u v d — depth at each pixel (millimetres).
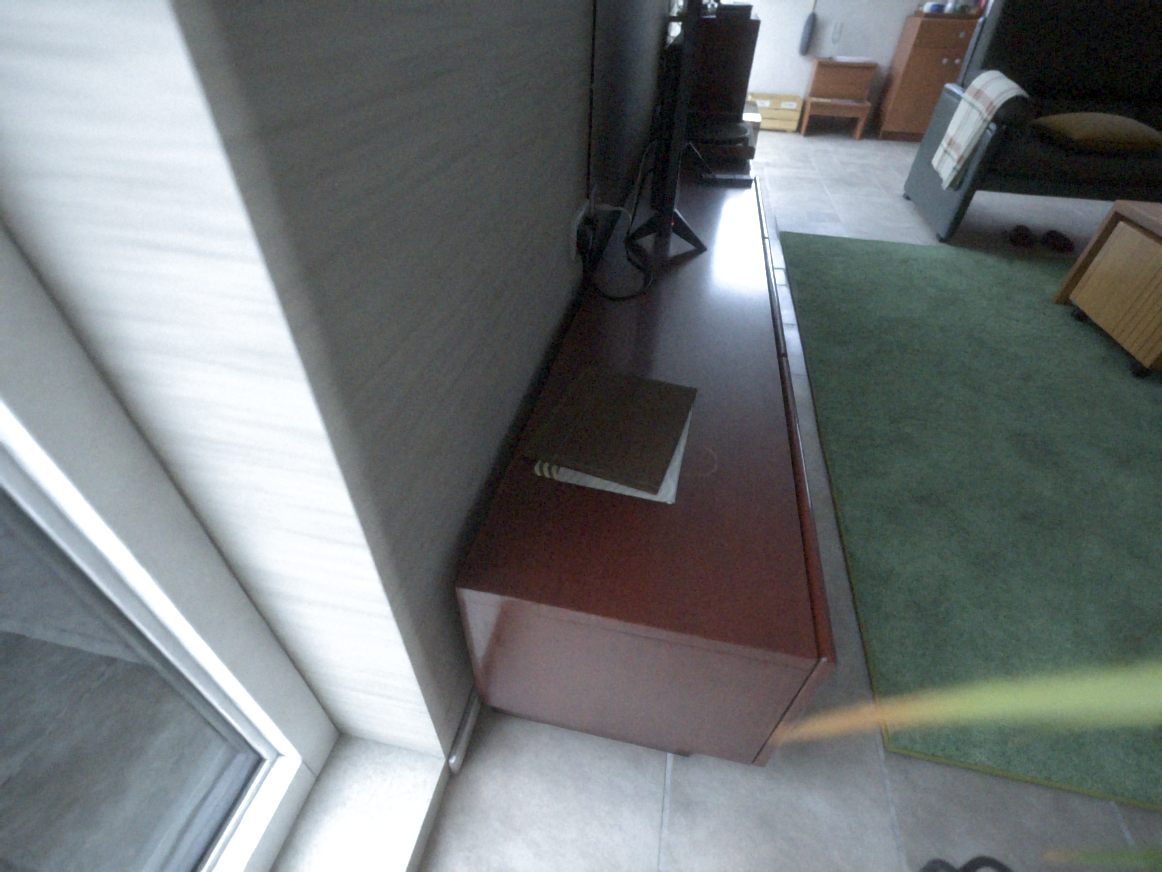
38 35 243
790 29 4133
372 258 399
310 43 305
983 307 2020
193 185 275
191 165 268
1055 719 894
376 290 411
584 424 817
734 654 577
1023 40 2455
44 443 353
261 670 603
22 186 296
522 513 692
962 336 1849
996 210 2937
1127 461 1386
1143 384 1655
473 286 606
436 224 493
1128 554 1159
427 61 433
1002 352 1779
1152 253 1665
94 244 312
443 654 701
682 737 735
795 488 745
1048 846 771
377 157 386
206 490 455
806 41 4096
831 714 902
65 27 238
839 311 1964
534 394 980
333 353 371
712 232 1465
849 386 1613
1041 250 2509
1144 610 1052
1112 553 1157
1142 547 1176
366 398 421
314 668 662
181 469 443
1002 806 807
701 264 1301
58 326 350
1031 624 1026
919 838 775
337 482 410
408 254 451
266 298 311
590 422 821
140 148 268
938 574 1105
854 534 1181
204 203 280
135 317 343
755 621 584
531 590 607
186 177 273
